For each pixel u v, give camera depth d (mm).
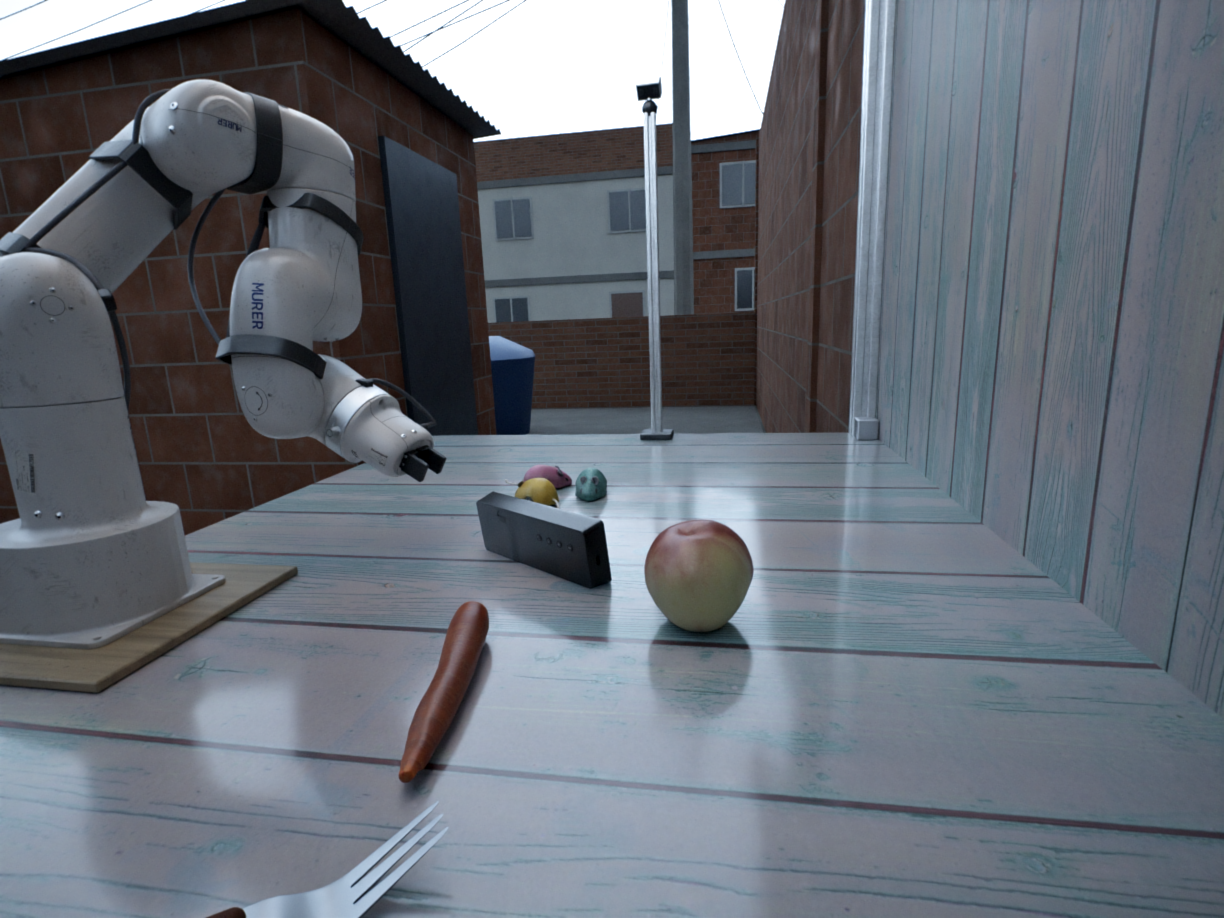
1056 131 528
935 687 390
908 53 959
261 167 554
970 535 647
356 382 627
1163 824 280
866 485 849
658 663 430
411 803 311
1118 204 444
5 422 461
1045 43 545
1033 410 569
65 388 466
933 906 246
